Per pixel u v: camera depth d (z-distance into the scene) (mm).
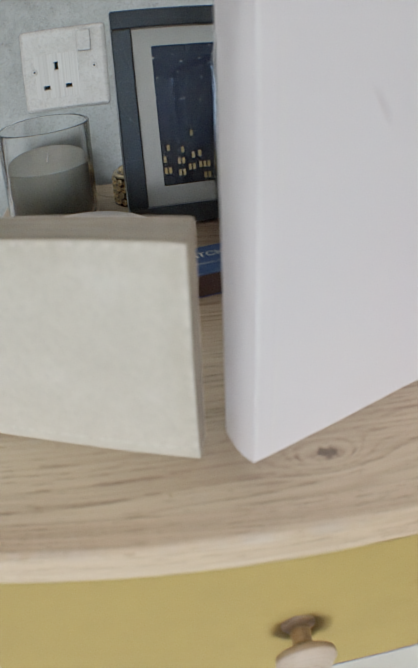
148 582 237
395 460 238
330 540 215
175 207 446
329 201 190
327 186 186
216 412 270
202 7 390
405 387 279
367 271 219
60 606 244
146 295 195
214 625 271
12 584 229
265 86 154
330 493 225
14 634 259
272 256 188
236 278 199
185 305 195
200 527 213
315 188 184
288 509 219
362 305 227
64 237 190
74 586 234
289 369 222
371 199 200
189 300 193
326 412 251
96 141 548
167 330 202
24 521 215
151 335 205
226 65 160
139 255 186
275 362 215
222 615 265
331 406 251
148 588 240
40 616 249
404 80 180
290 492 227
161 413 229
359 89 172
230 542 208
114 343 210
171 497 227
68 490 230
